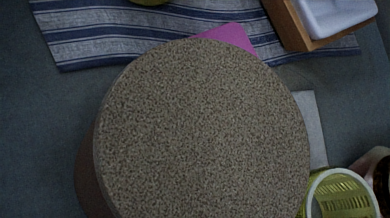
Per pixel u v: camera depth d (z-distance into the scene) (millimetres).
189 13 350
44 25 297
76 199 279
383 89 426
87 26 310
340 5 389
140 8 333
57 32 300
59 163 280
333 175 305
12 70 283
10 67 283
